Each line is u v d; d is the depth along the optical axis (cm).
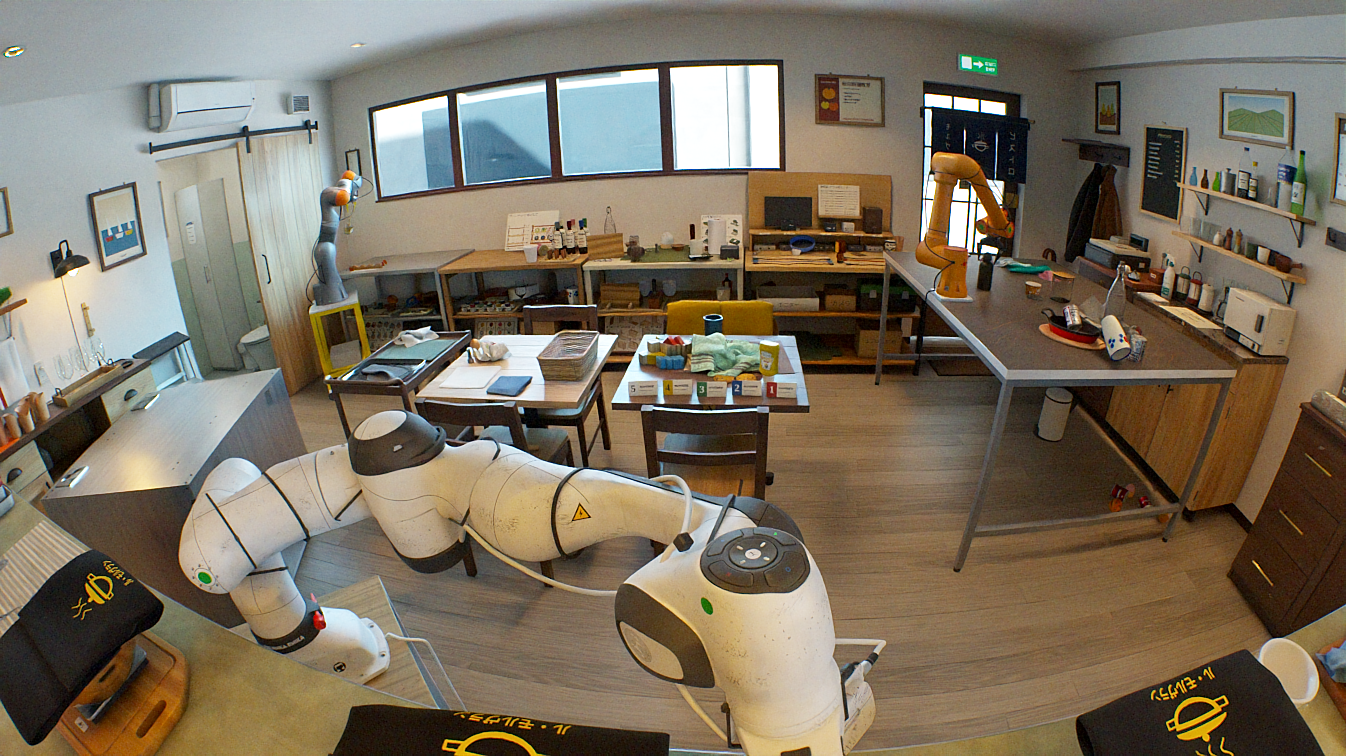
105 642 33.4
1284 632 100.1
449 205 415.2
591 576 205.5
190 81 228.2
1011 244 388.1
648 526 53.8
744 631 31.1
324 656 66.7
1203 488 176.1
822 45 339.7
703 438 214.8
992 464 171.3
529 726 37.9
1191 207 215.4
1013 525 182.6
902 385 350.5
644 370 210.6
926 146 369.8
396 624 83.9
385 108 389.2
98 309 188.3
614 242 368.2
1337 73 85.1
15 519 62.1
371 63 357.0
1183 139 209.5
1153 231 256.8
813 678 32.1
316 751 42.3
